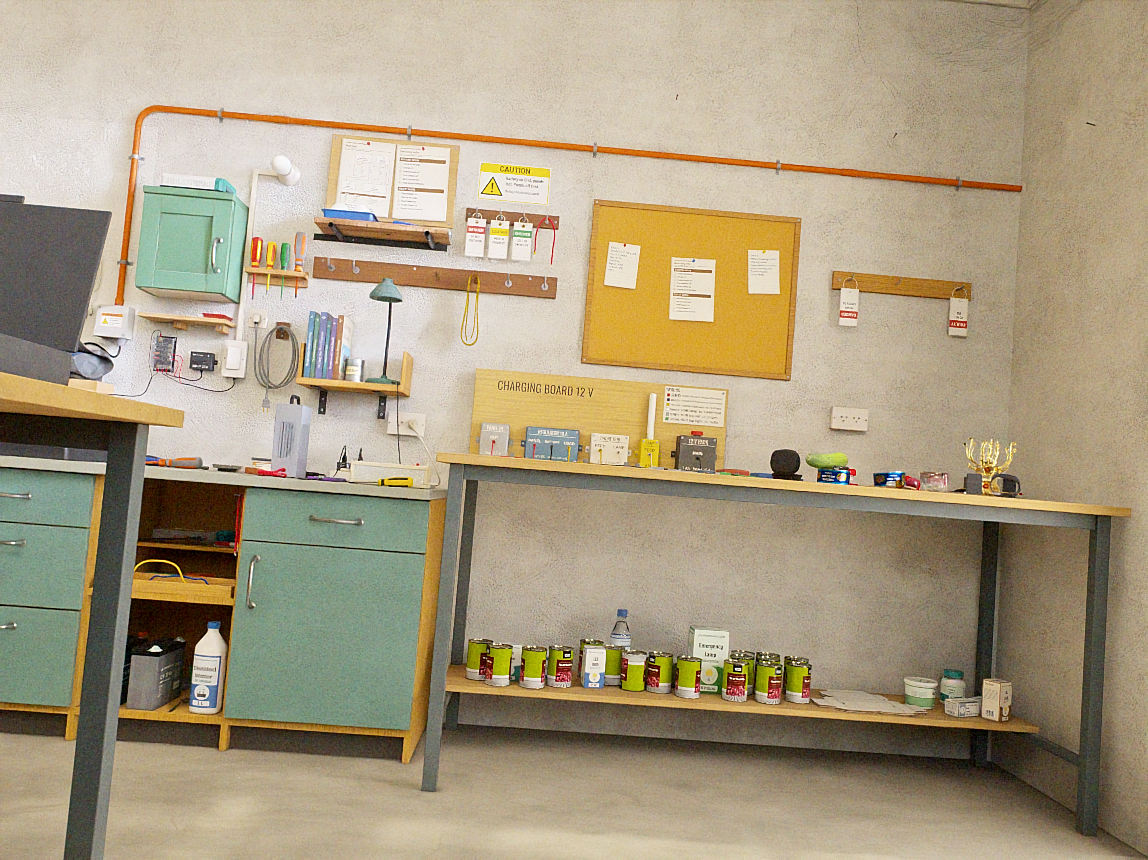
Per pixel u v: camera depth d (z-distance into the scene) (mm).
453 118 3103
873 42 3178
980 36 3195
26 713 2537
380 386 2875
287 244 3004
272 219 3059
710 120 3139
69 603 2509
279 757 2506
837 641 3060
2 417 1208
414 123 3097
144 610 2913
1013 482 2920
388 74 3102
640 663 2749
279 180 3067
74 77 3058
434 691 2342
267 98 3081
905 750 3050
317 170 3075
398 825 2089
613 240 3092
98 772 1181
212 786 2243
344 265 3043
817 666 3053
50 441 1209
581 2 3143
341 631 2535
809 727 3041
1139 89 2555
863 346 3118
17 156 3037
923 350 3126
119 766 2332
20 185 3033
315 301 3050
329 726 2537
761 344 3093
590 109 3124
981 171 3169
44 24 3064
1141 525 2396
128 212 3020
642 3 3152
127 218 3018
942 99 3177
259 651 2523
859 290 3109
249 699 2515
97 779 1180
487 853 1972
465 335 3016
